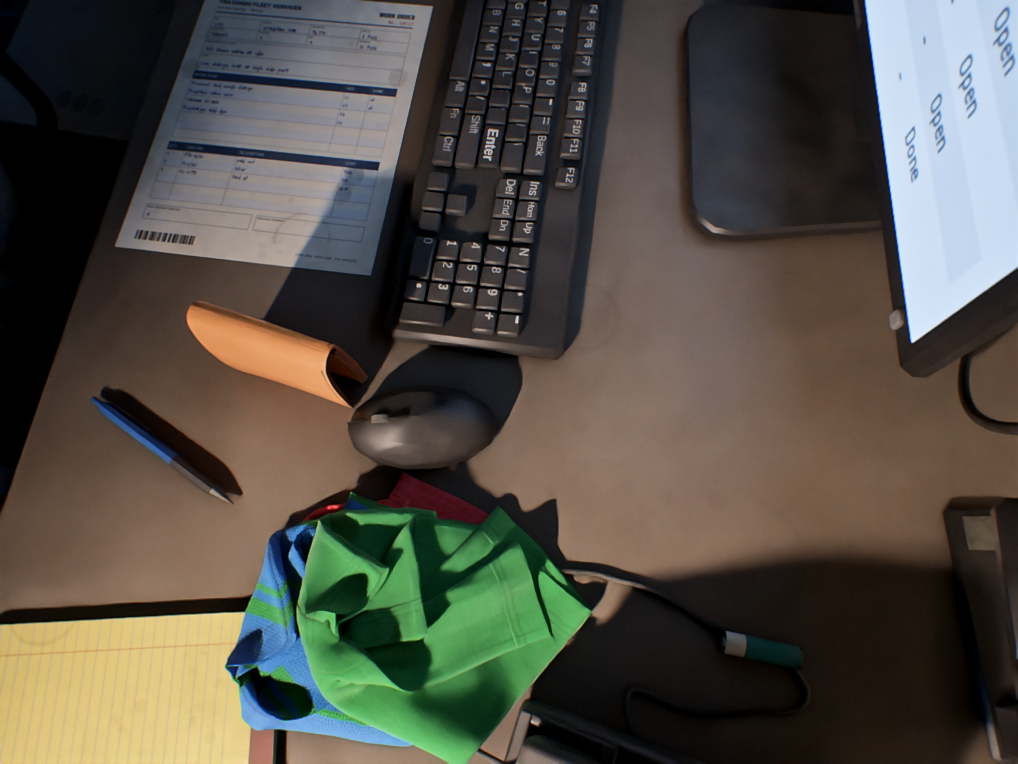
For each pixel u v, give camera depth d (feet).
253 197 1.852
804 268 1.723
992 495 1.528
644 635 1.464
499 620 1.443
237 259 1.793
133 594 1.533
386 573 1.403
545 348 1.627
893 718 1.395
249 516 1.578
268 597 1.450
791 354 1.652
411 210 1.762
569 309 1.712
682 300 1.708
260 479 1.605
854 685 1.417
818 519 1.526
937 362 1.156
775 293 1.704
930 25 1.176
